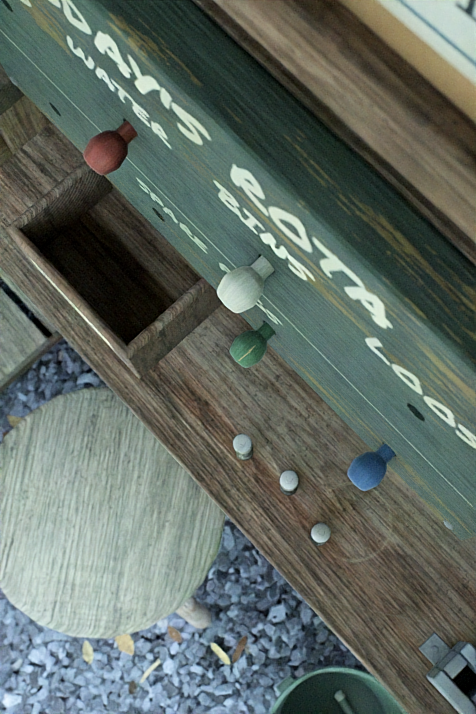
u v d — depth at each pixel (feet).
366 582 2.485
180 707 4.994
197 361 2.652
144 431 3.824
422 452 1.771
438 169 1.059
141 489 3.768
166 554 3.702
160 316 2.454
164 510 3.744
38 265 2.533
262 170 1.314
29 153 2.831
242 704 4.994
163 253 2.703
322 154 1.309
